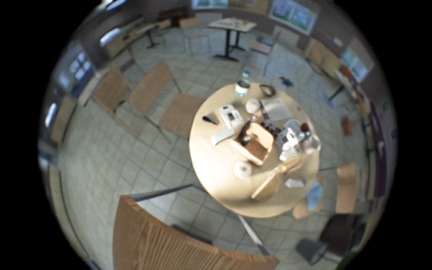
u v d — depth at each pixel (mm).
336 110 1616
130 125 1357
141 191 1068
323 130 1400
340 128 1448
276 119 564
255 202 429
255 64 1852
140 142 1274
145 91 622
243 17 2181
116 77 702
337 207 438
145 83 596
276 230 938
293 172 471
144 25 2575
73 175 929
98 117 1428
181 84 1605
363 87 1178
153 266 132
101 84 559
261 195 389
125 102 1514
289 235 891
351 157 1225
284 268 652
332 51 1428
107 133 1309
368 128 1297
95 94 537
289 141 434
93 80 832
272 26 2093
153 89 685
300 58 2271
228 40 1457
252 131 455
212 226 979
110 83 665
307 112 1501
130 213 189
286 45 2500
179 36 2473
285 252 789
